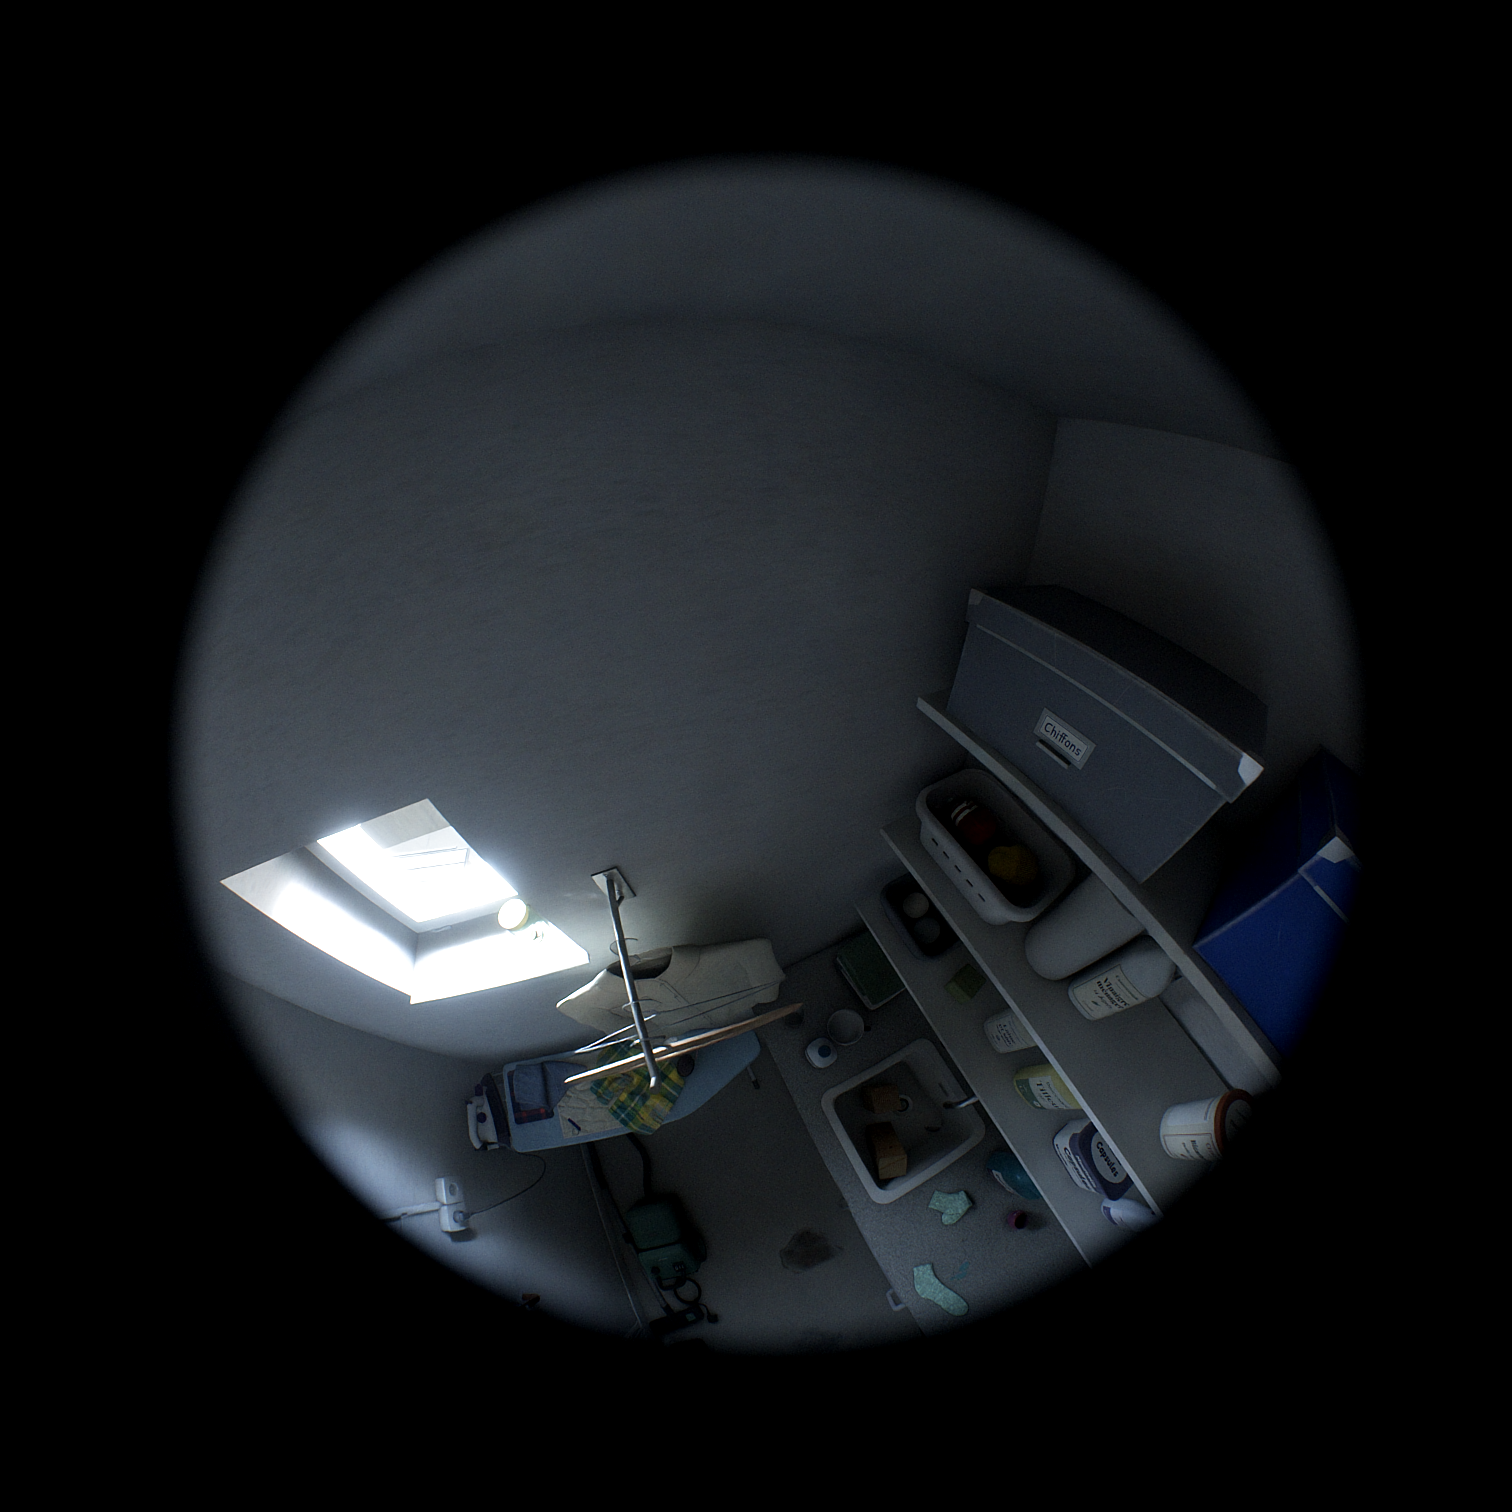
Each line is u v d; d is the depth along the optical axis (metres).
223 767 0.147
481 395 0.145
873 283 0.120
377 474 0.138
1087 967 0.416
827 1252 0.792
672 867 0.564
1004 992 0.445
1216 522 0.201
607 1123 0.774
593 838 0.456
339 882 0.423
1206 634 0.260
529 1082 0.825
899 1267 0.419
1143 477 0.257
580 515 0.238
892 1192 0.599
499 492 0.197
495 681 0.285
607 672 0.334
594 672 0.328
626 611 0.306
